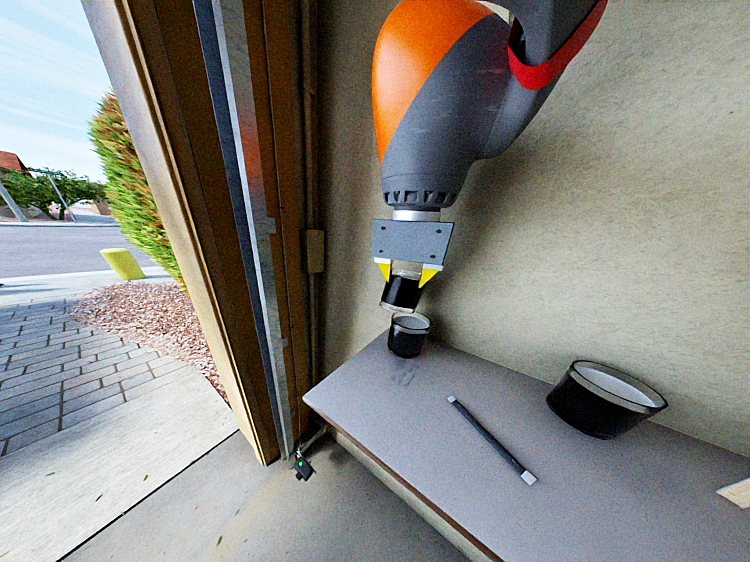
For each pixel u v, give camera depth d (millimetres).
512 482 189
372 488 708
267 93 320
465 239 332
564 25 98
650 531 164
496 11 232
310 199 459
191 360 1250
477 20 131
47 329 1438
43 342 1302
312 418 859
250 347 489
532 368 338
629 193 220
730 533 166
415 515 650
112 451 752
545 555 146
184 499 642
